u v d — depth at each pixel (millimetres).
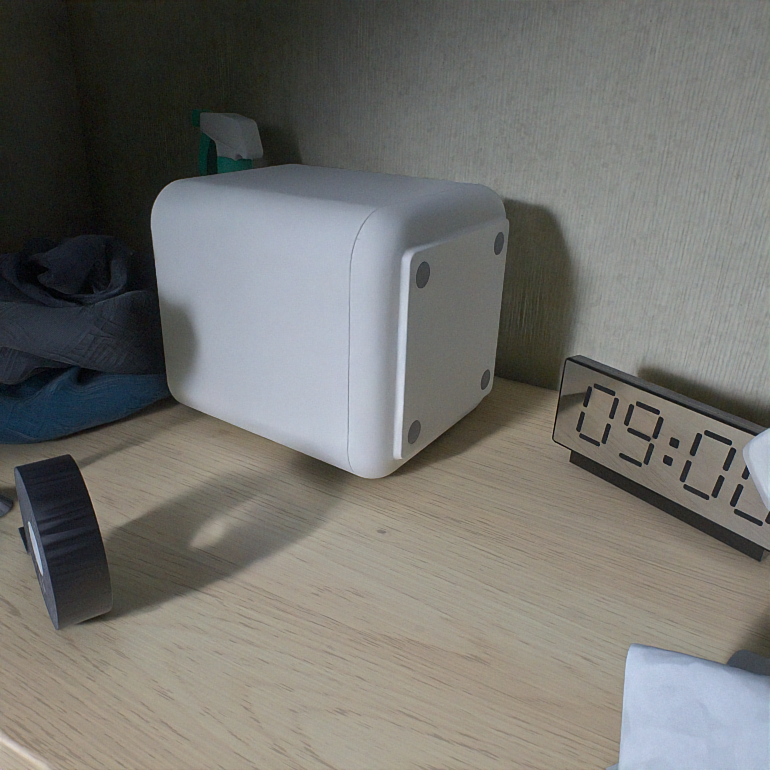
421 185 518
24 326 514
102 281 587
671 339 603
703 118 534
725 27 508
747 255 553
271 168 587
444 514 472
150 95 770
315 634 370
